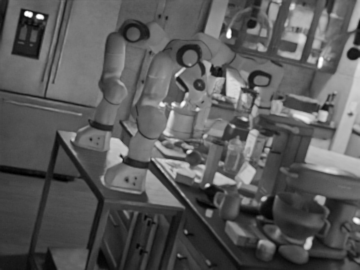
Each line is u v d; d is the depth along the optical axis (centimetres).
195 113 383.2
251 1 570.2
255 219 272.7
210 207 273.2
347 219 248.0
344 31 597.1
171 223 273.4
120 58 319.4
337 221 248.0
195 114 383.8
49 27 493.9
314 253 243.6
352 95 577.3
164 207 267.9
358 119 658.4
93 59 507.5
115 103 320.9
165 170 313.3
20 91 501.2
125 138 390.1
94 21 500.3
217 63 275.1
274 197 272.4
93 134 325.5
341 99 587.0
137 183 275.8
